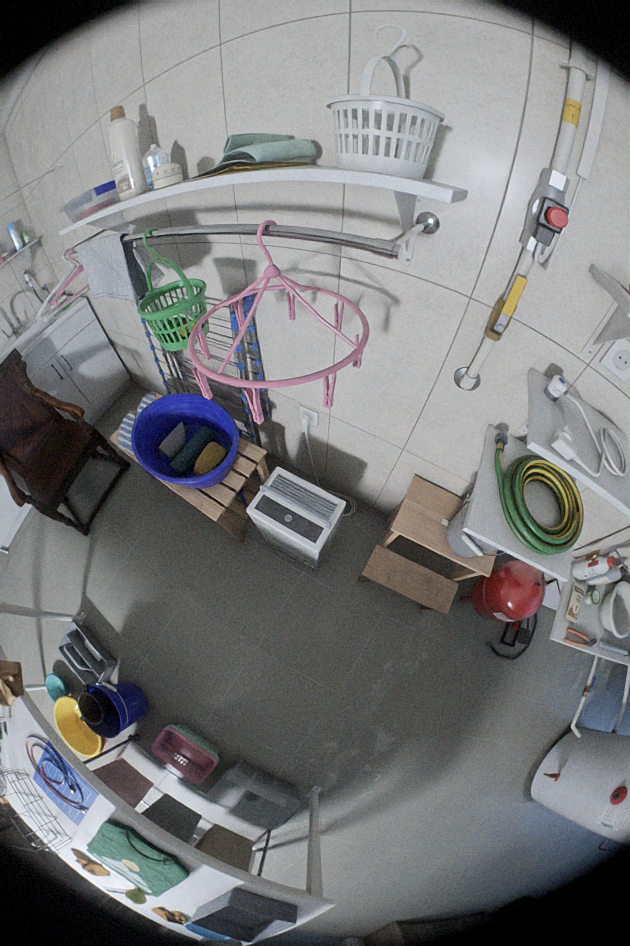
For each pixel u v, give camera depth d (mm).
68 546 1325
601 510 596
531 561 485
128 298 568
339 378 866
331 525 966
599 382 384
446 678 1030
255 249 602
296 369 936
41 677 846
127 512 1465
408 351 652
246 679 1054
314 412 1074
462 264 407
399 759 813
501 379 556
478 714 897
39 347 1089
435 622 1185
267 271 352
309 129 283
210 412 1118
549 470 567
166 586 1267
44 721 325
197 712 940
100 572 1268
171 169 316
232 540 1408
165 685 997
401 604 1243
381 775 767
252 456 1139
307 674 1077
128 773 518
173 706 941
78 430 1275
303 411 1105
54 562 1259
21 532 1329
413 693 1006
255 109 254
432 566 1333
